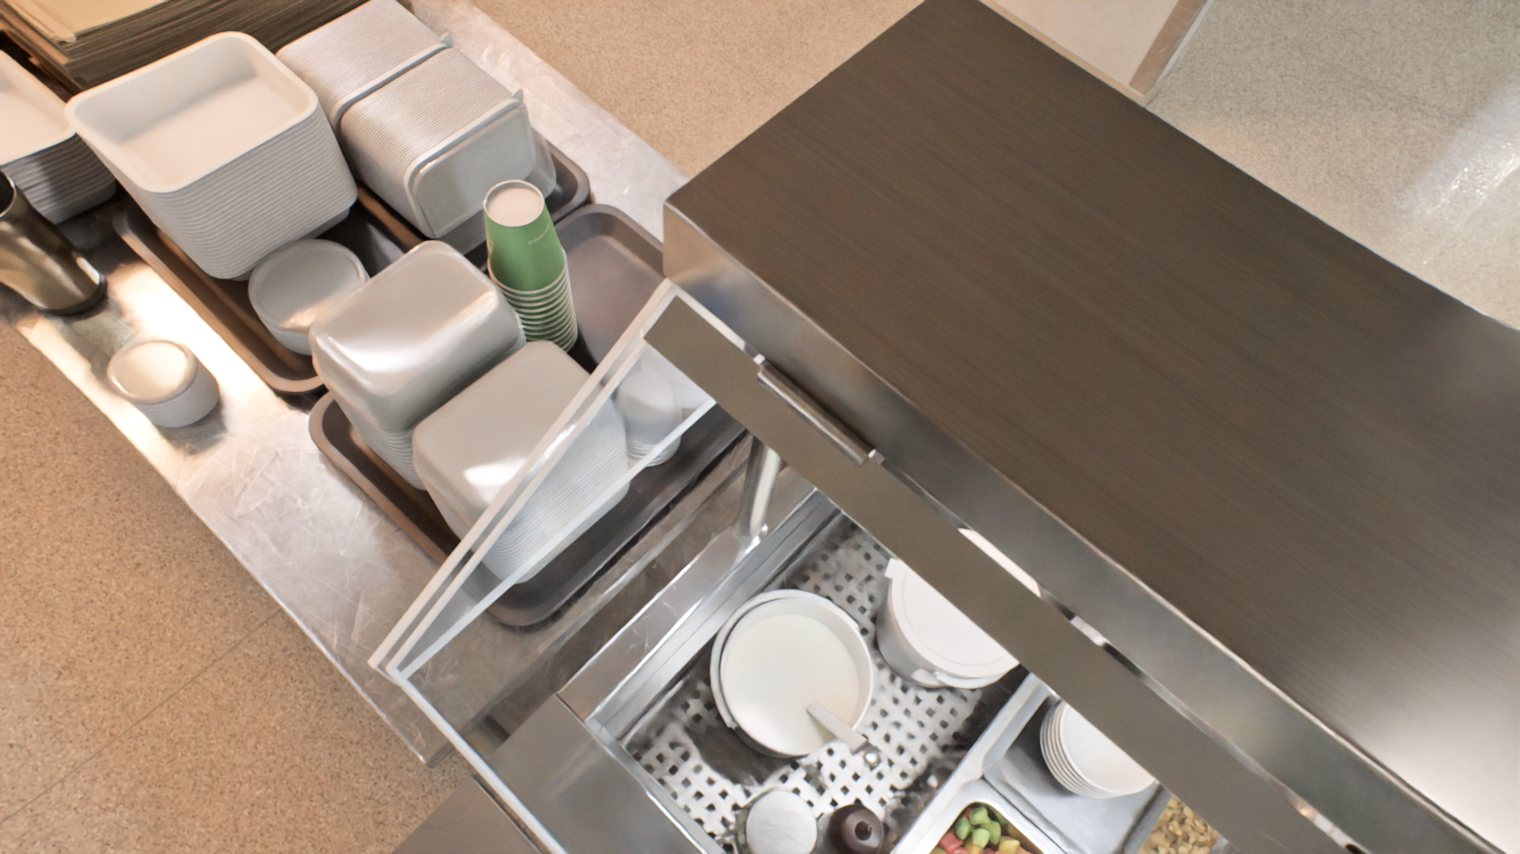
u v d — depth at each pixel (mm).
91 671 1718
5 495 1849
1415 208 2507
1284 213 457
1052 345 411
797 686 1095
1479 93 2702
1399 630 365
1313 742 356
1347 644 361
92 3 973
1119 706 412
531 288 927
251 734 1690
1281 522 382
